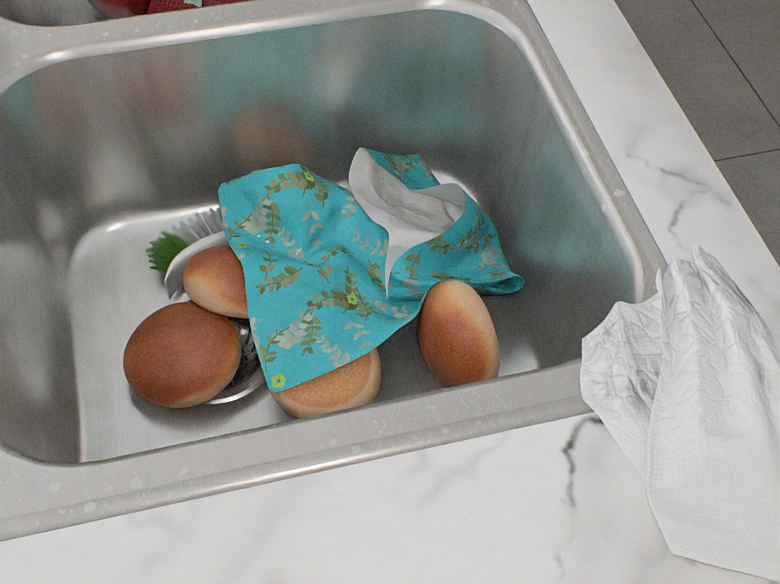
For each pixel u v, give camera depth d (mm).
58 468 520
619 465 528
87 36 742
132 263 857
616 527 506
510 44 764
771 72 2117
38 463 522
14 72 719
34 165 774
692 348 549
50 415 709
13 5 890
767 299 599
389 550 497
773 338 581
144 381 745
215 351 748
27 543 496
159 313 772
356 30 782
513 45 761
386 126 874
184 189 871
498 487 519
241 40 762
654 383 555
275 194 802
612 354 559
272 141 854
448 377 735
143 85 773
